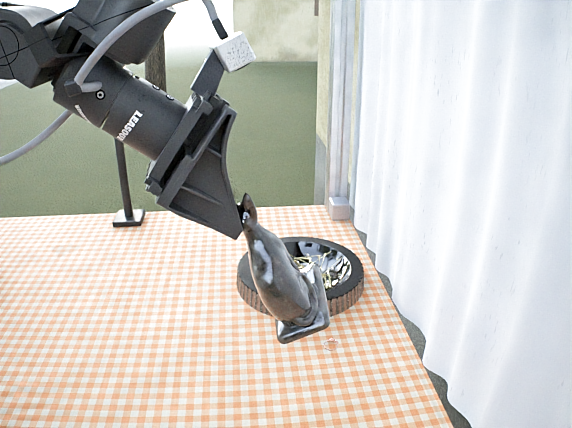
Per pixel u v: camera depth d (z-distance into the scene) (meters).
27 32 0.311
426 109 0.545
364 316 0.659
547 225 0.323
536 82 0.337
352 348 0.596
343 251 0.773
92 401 0.500
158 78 5.311
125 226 0.917
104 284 0.727
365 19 0.768
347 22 0.821
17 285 0.714
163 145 0.378
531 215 0.362
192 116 0.366
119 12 0.324
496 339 0.421
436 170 0.548
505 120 0.377
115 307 0.672
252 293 0.672
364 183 0.863
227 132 0.372
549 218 0.321
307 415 0.493
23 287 0.709
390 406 0.502
